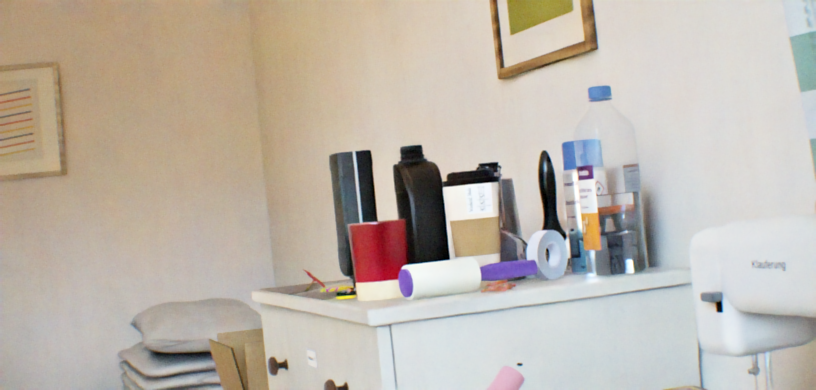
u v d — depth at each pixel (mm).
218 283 4545
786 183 1595
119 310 4434
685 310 1807
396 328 1677
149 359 3813
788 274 1122
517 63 2342
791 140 1576
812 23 430
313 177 3924
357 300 1849
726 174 1732
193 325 3731
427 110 2881
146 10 4510
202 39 4567
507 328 1724
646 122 1936
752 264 1178
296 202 4167
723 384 1780
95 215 4425
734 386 1752
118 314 4433
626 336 1777
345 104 3513
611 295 1772
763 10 1607
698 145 1797
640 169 1968
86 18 4443
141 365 3785
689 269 1804
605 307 1769
